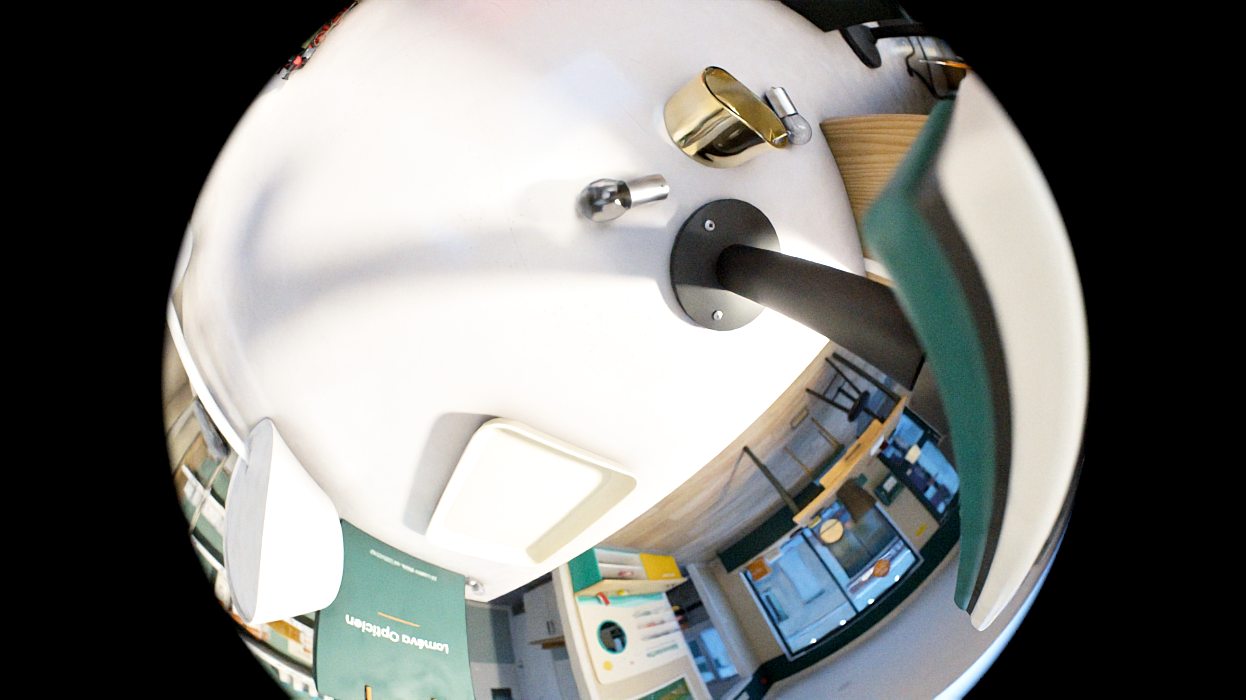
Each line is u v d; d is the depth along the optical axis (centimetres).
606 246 13.1
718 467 200.9
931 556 130.8
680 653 169.8
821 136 11.3
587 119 9.1
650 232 13.3
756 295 12.3
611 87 8.2
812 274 8.8
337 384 11.1
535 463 18.9
